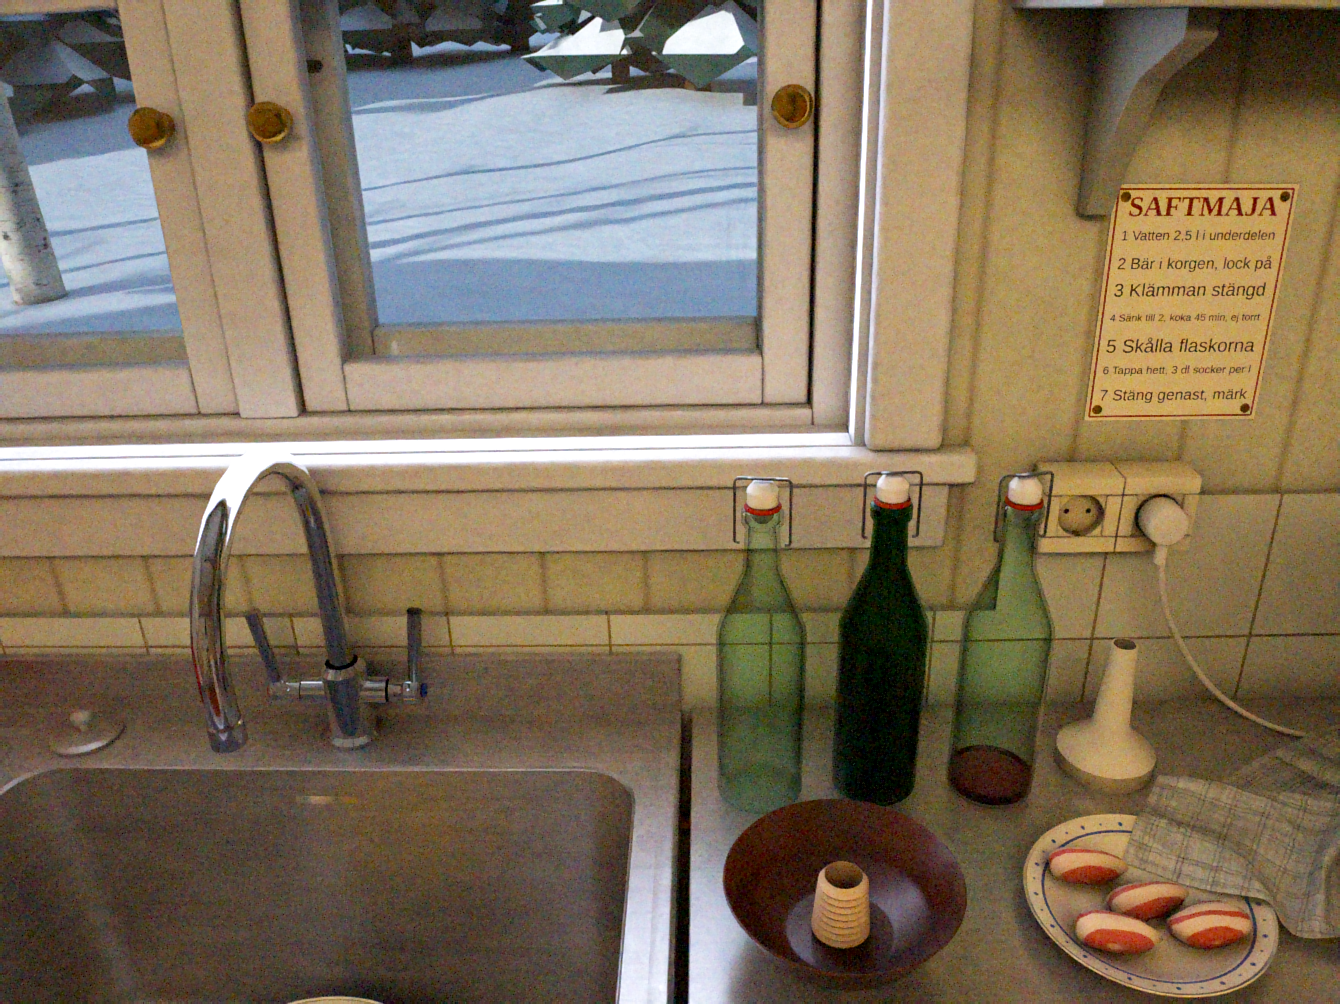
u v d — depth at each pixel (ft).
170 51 2.816
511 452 3.038
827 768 3.088
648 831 2.855
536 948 3.381
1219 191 2.707
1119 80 2.427
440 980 3.446
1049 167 2.700
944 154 2.628
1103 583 3.167
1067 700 3.343
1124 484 2.896
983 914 2.562
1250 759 3.055
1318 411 2.954
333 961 3.427
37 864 3.177
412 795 3.162
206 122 2.853
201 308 3.111
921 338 2.825
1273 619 3.207
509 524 3.098
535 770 3.117
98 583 3.275
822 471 2.958
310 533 2.945
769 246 3.003
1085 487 2.896
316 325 3.126
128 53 2.818
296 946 3.407
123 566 3.247
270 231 3.010
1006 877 2.671
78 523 3.130
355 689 3.150
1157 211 2.733
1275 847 2.696
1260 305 2.828
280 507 3.092
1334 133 2.642
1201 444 3.004
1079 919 2.404
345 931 3.376
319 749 3.210
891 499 2.621
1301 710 3.259
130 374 3.201
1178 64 2.230
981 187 2.725
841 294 3.016
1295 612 3.195
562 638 3.286
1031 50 2.585
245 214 2.955
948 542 3.150
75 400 3.240
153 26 2.788
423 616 3.267
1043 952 2.448
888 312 2.798
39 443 3.213
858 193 2.841
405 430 3.216
